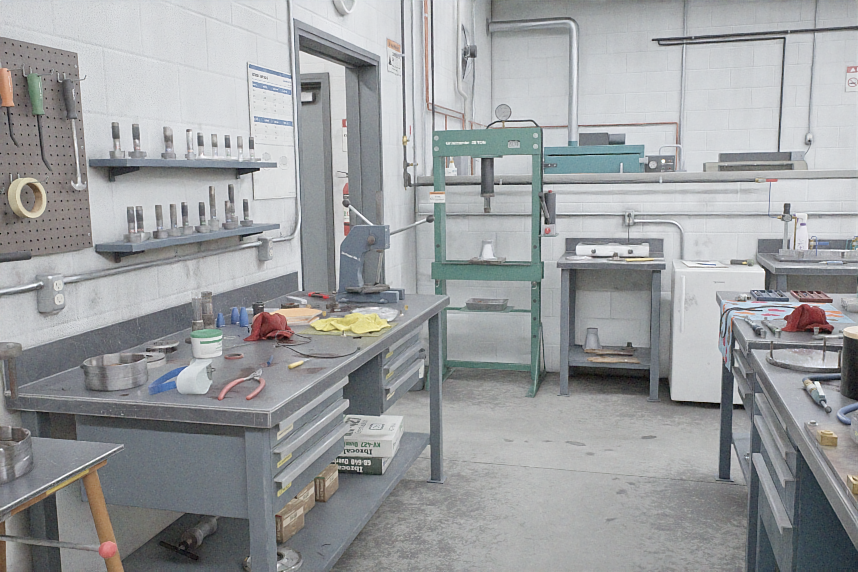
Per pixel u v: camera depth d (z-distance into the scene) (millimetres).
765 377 2161
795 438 1738
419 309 3243
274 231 3571
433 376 3622
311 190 5978
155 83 2682
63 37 2260
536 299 5208
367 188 4987
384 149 5062
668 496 3498
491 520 3277
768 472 2276
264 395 2002
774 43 7779
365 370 2814
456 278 5314
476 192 5646
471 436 4323
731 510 3349
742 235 5225
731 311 3071
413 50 5597
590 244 5164
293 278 3756
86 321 2375
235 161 2948
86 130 2357
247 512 1996
